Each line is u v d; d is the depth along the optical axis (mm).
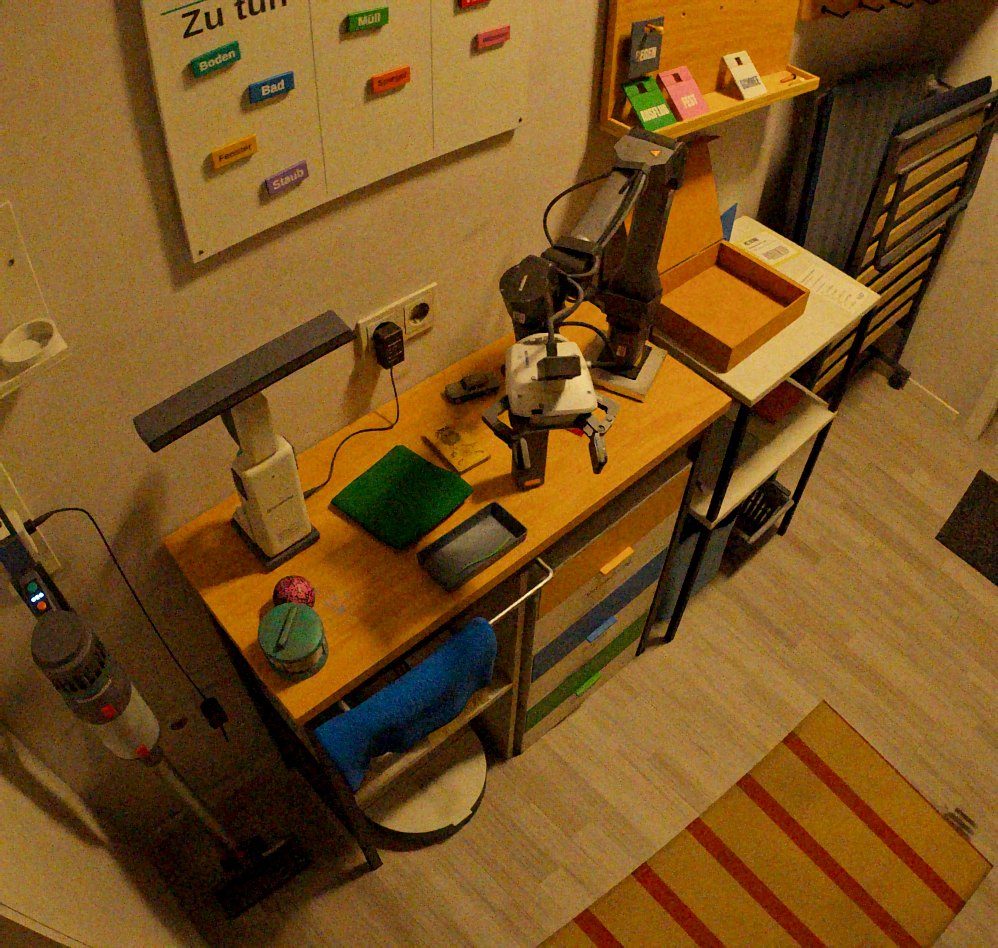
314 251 1107
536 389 981
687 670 2069
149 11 707
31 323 839
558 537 1260
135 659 1335
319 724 1125
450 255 1303
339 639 1118
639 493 1480
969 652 2082
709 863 1736
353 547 1216
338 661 1096
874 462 2539
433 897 1689
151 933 1162
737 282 1686
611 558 1528
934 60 1880
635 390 1412
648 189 1219
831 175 1804
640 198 1235
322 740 1061
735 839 1772
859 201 2006
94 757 1399
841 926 1613
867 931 1598
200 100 824
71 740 1324
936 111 1630
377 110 1007
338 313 1213
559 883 1716
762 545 2323
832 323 1617
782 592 2221
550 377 934
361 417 1385
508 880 1720
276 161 953
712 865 1732
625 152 1114
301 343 972
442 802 1752
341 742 1067
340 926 1635
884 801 1812
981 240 2221
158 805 1653
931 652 2087
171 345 1030
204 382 924
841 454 2558
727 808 1823
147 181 858
